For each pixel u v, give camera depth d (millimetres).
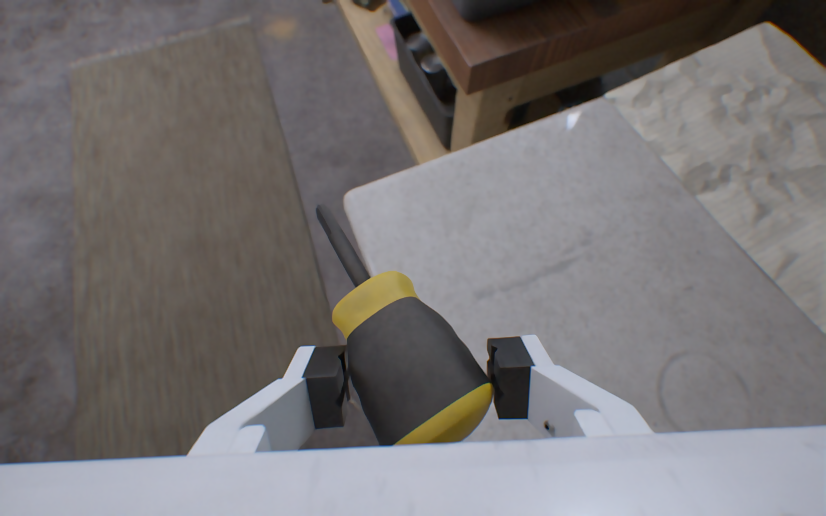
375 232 374
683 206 375
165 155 1436
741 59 442
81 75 1603
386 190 391
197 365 1152
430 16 462
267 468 61
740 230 364
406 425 88
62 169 1436
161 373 1147
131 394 1126
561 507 52
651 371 320
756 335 328
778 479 54
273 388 93
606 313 339
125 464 64
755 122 409
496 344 106
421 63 1107
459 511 52
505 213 378
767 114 412
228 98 1534
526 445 63
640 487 54
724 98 422
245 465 62
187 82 1572
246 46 1638
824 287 334
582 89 1143
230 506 55
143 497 57
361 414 1094
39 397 1136
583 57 568
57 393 1139
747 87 427
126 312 1216
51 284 1267
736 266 351
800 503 51
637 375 319
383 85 1225
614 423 75
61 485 60
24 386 1149
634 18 451
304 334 1178
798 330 329
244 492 57
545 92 610
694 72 437
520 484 56
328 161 1416
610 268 354
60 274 1279
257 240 1299
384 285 108
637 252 359
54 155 1461
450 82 1214
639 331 332
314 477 59
